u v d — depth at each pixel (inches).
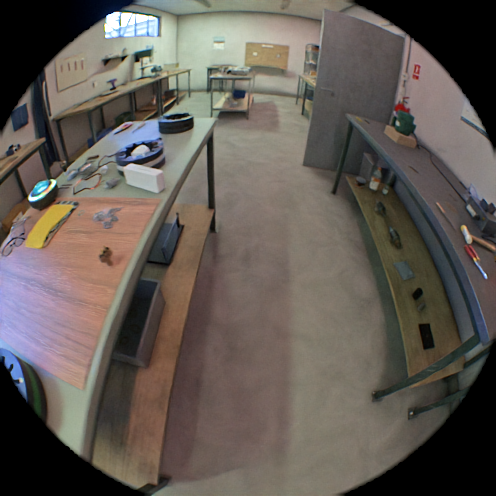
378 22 65.69
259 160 110.55
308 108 178.13
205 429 36.39
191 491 25.21
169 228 61.28
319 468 29.50
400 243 63.23
